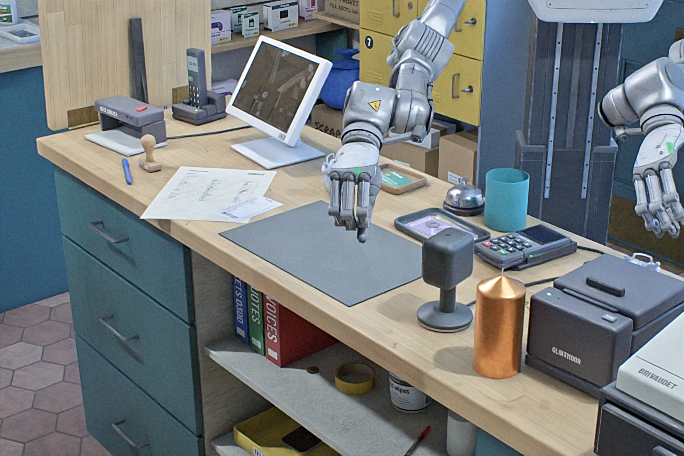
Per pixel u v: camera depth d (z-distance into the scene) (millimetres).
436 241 1583
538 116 2501
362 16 4420
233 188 2174
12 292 3665
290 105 2236
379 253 1880
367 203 1551
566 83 2465
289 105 2239
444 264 1576
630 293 1473
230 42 4637
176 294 2165
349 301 1714
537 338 1497
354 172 1554
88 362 2674
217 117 2584
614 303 1448
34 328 3563
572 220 2603
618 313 1443
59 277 3766
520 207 1951
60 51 2433
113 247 2354
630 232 4088
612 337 1397
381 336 1615
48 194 3632
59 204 2539
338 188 1563
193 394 2231
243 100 2371
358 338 1635
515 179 1999
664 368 1271
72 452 2924
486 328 1477
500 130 4150
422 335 1618
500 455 1479
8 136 3471
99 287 2481
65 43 2433
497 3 3904
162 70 2634
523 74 4130
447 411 1973
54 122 2500
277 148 2375
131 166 2297
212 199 2120
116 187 2191
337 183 1562
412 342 1598
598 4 2189
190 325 2169
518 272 1814
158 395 2379
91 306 2554
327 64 2196
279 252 1886
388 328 1638
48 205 3646
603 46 2426
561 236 1874
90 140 2447
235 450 2264
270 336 2114
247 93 2370
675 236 1556
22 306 3708
